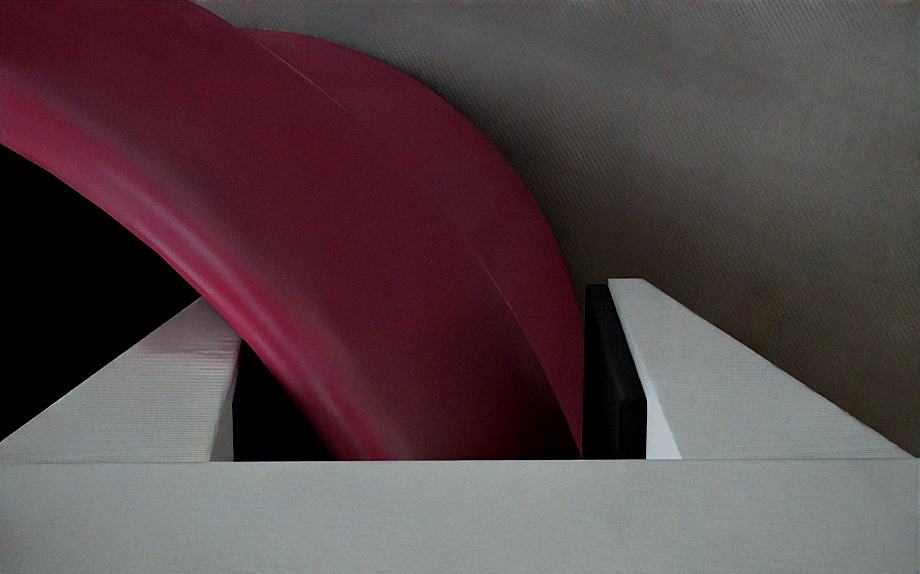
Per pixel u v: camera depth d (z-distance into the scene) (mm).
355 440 166
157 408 155
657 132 285
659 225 288
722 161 284
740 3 277
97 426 151
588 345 192
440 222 194
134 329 302
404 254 184
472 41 290
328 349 166
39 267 303
